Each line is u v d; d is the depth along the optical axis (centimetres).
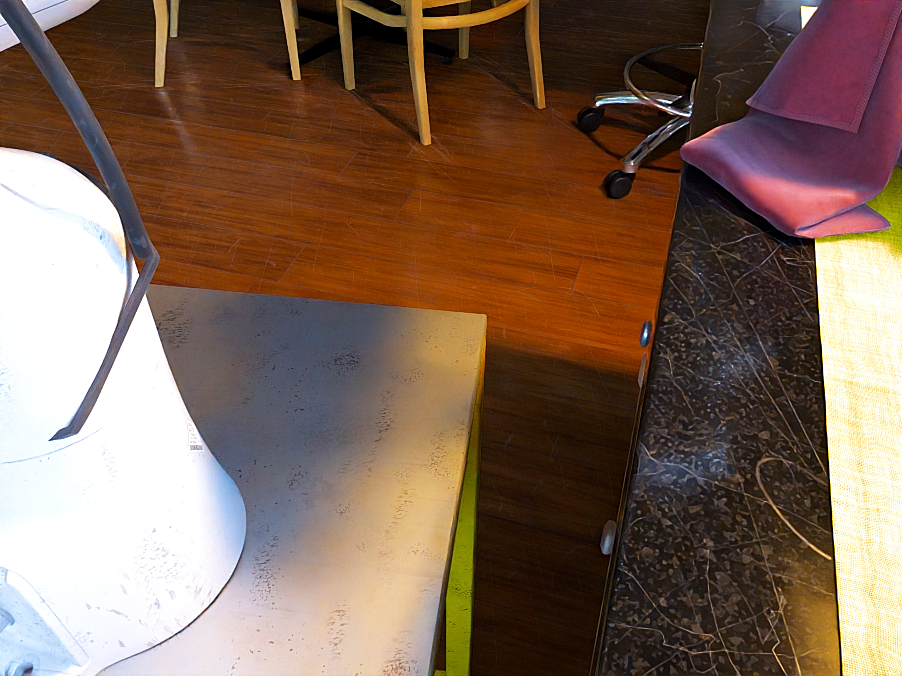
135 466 36.0
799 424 32.4
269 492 48.3
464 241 194.6
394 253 190.9
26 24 23.7
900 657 25.0
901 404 33.0
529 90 257.7
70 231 29.1
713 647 25.3
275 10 311.5
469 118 243.1
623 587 26.9
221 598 43.0
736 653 25.2
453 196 209.9
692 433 32.0
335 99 252.9
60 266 28.8
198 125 239.9
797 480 30.3
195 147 229.8
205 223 200.6
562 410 152.6
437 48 271.5
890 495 29.6
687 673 24.7
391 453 50.6
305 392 54.6
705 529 28.6
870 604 26.3
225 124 240.4
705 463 30.9
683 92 256.4
